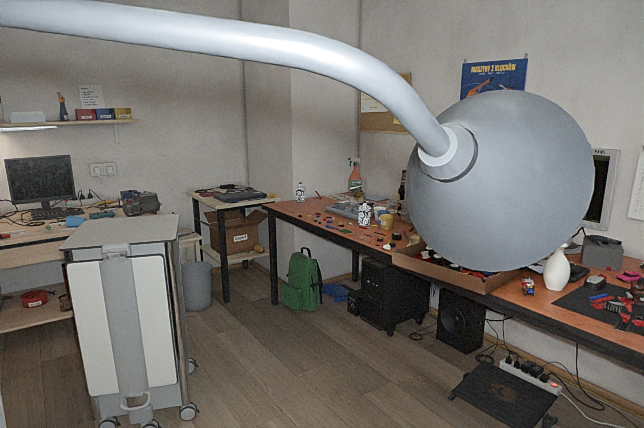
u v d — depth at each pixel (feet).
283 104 9.904
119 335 5.340
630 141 5.919
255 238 10.917
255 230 10.869
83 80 9.352
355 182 10.693
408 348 8.225
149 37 0.668
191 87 10.720
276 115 10.252
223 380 7.290
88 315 5.228
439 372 7.457
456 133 0.925
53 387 7.061
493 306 5.020
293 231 10.400
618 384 6.511
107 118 9.193
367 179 10.846
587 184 1.108
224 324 9.205
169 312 5.512
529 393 6.306
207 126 11.160
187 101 10.737
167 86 10.390
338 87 10.243
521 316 4.728
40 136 9.109
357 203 9.585
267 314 9.646
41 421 6.263
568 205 1.095
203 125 11.095
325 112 10.181
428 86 8.788
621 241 5.669
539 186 1.043
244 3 10.774
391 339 8.556
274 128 10.428
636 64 5.709
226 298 10.185
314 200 9.933
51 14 0.663
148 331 5.487
